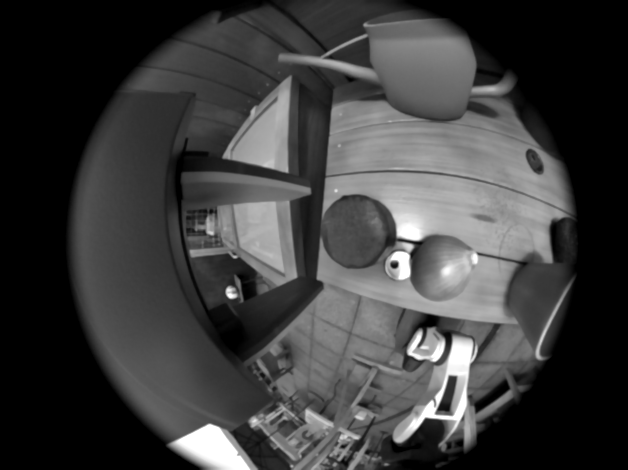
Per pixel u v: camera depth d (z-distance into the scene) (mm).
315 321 1382
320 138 253
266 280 2003
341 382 1178
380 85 90
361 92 146
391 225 127
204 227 853
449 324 447
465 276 59
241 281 1981
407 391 591
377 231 118
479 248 81
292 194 62
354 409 484
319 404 1625
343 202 139
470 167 75
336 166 205
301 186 59
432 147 106
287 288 68
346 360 1129
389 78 61
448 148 90
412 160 130
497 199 54
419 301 136
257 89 209
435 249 84
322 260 236
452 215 106
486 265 72
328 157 214
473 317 75
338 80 153
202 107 183
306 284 71
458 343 176
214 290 1551
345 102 174
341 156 197
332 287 1210
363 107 154
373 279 180
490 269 67
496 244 61
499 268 56
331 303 1226
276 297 59
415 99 72
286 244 251
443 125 82
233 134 458
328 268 229
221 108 241
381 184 164
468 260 57
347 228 136
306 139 220
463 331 435
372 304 969
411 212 142
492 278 63
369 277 184
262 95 246
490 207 65
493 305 54
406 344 618
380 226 117
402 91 71
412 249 145
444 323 473
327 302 1256
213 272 1546
